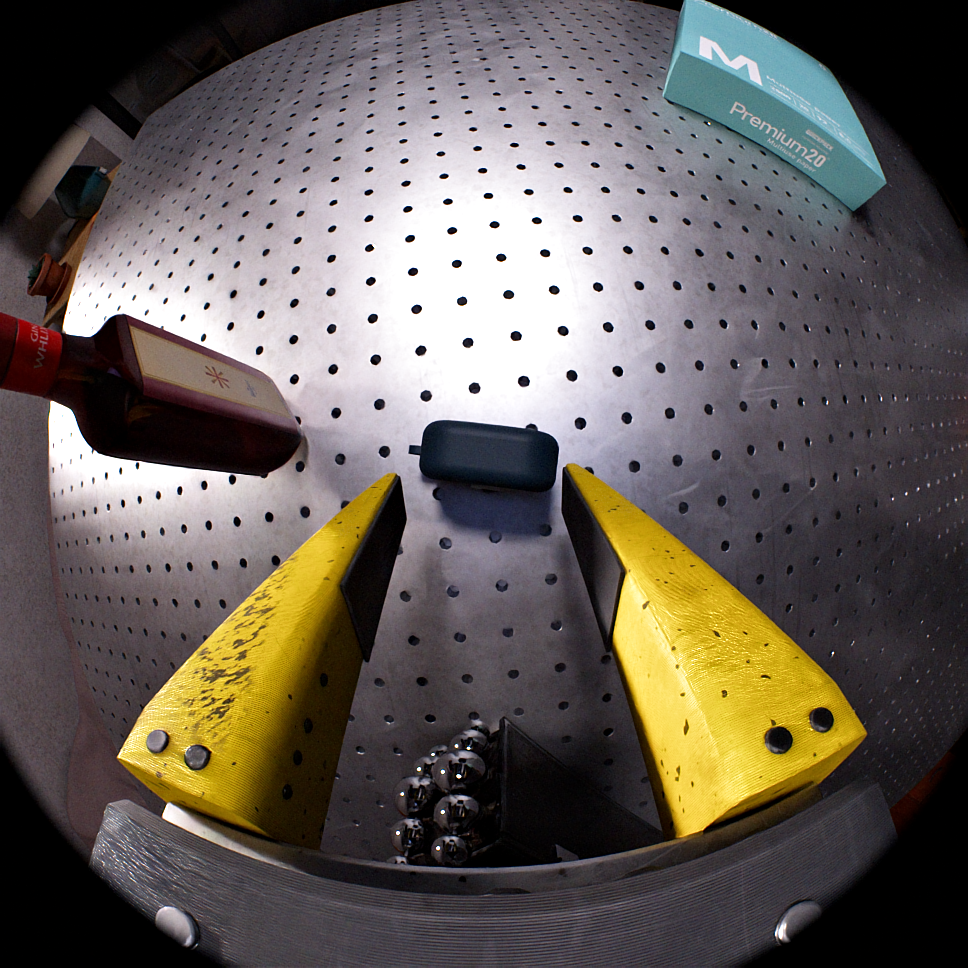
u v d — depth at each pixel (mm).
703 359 195
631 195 197
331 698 66
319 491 206
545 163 200
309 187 210
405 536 204
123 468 217
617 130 197
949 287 170
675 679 52
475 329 202
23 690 324
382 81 208
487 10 204
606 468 198
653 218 198
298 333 208
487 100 203
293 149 211
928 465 180
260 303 210
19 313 388
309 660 61
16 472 441
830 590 188
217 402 129
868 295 184
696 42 131
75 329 226
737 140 191
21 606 401
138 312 218
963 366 172
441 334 203
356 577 88
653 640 62
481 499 202
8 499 410
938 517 178
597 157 198
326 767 57
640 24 194
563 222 200
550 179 200
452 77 205
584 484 121
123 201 227
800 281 190
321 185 209
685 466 195
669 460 196
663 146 195
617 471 198
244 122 217
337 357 206
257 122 215
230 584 210
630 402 197
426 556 203
